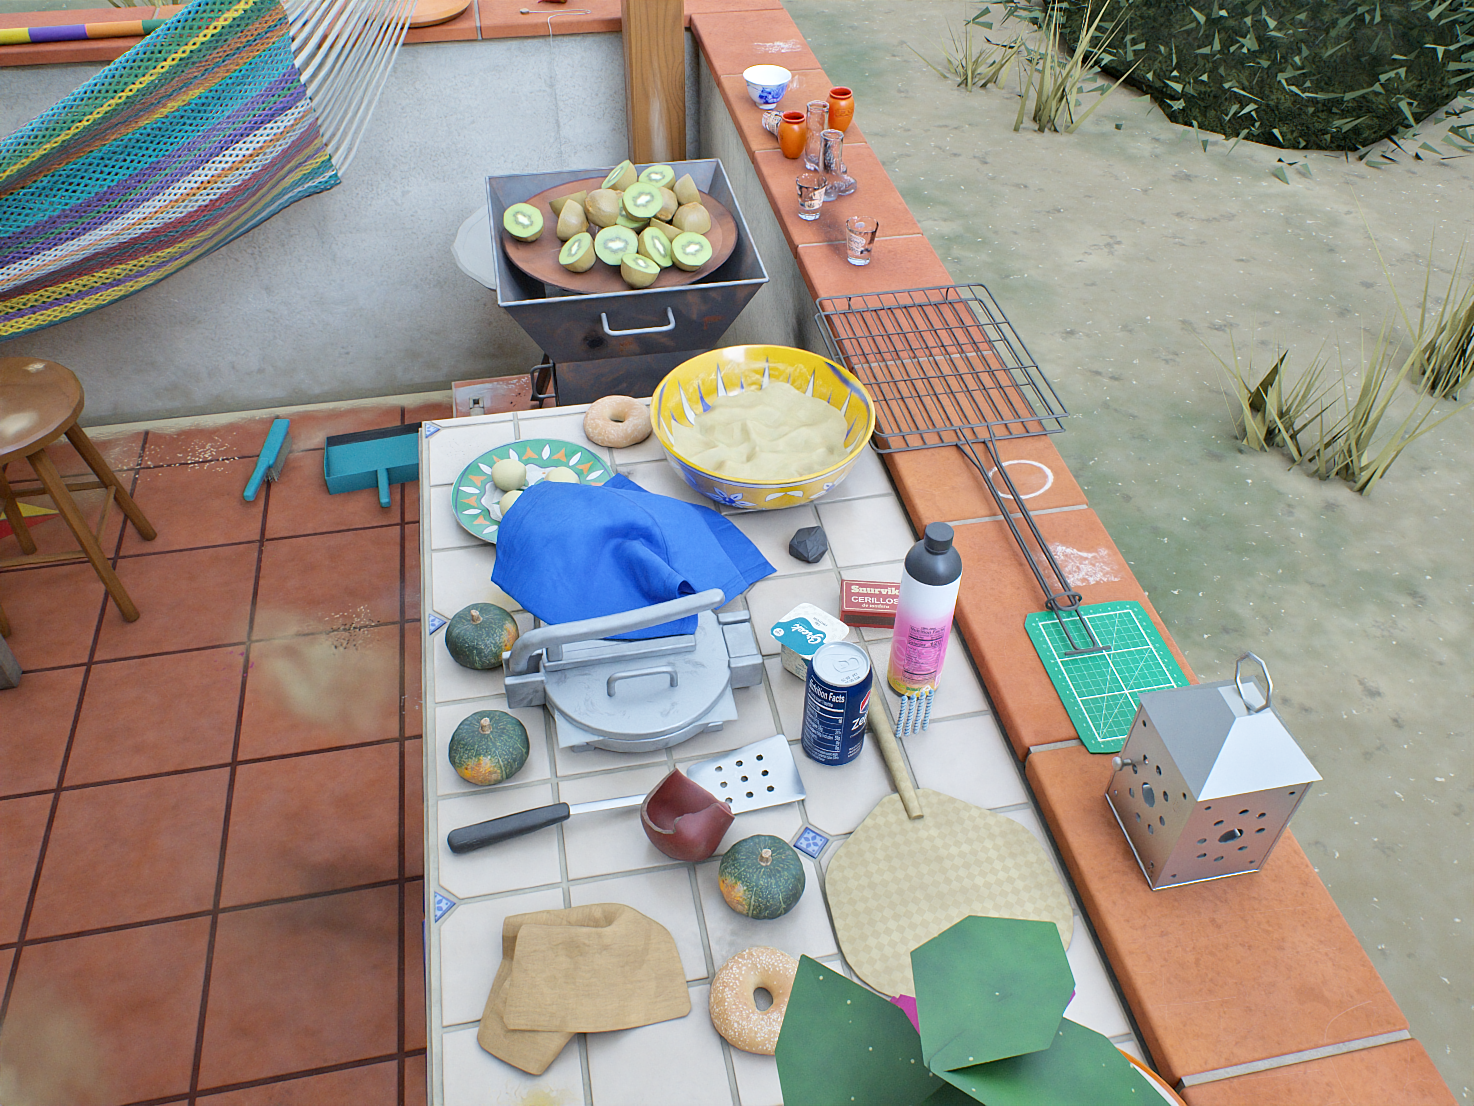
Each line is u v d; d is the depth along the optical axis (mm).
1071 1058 260
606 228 1630
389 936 1901
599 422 1457
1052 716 1138
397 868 1988
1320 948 971
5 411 2114
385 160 2521
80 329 2642
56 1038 1774
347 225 2603
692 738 1148
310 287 2685
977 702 1187
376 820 2054
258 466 2613
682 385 1436
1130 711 1141
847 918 1008
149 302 2632
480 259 2251
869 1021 278
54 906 1927
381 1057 1765
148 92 2080
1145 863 1011
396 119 2467
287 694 2248
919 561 1069
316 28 2198
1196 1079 896
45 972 1847
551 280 1634
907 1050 273
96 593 2426
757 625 1255
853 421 1418
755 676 1169
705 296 1632
